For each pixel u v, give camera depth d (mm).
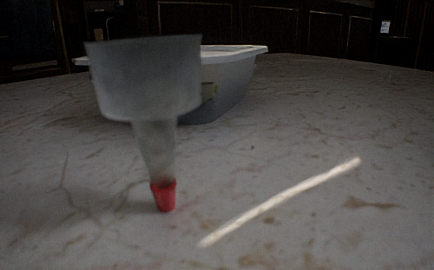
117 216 81
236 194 92
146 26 842
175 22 929
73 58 2528
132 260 65
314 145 129
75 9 2490
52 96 260
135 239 72
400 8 2997
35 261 62
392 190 90
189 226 77
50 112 201
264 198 89
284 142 134
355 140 134
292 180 100
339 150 123
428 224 72
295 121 164
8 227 74
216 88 148
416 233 69
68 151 129
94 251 67
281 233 73
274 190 94
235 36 1100
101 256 65
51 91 288
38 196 91
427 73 380
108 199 90
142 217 81
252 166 111
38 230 74
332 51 1536
